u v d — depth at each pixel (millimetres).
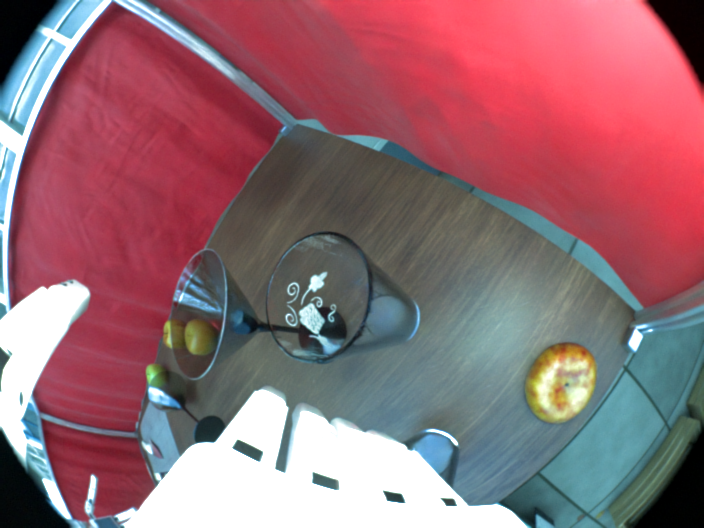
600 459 359
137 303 514
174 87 337
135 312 522
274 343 367
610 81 52
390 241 321
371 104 288
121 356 517
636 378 406
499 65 108
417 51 141
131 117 307
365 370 284
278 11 169
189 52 315
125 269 457
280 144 540
